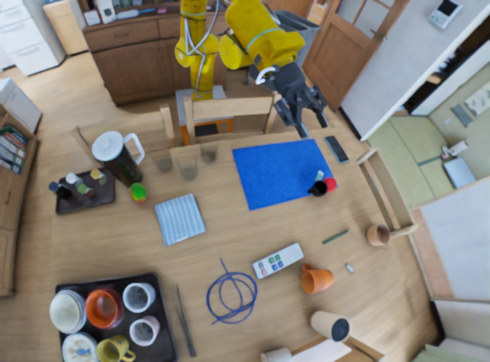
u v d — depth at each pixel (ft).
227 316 1.640
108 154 1.505
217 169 2.394
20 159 4.085
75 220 1.864
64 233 1.769
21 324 2.576
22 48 5.340
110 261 1.735
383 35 3.828
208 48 2.445
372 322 3.568
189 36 2.001
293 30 4.226
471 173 6.708
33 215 3.857
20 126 4.071
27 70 6.284
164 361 1.308
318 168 2.563
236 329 1.584
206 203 2.177
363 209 2.357
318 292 1.815
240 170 2.407
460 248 3.094
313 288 1.780
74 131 1.963
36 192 4.164
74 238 1.769
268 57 1.105
